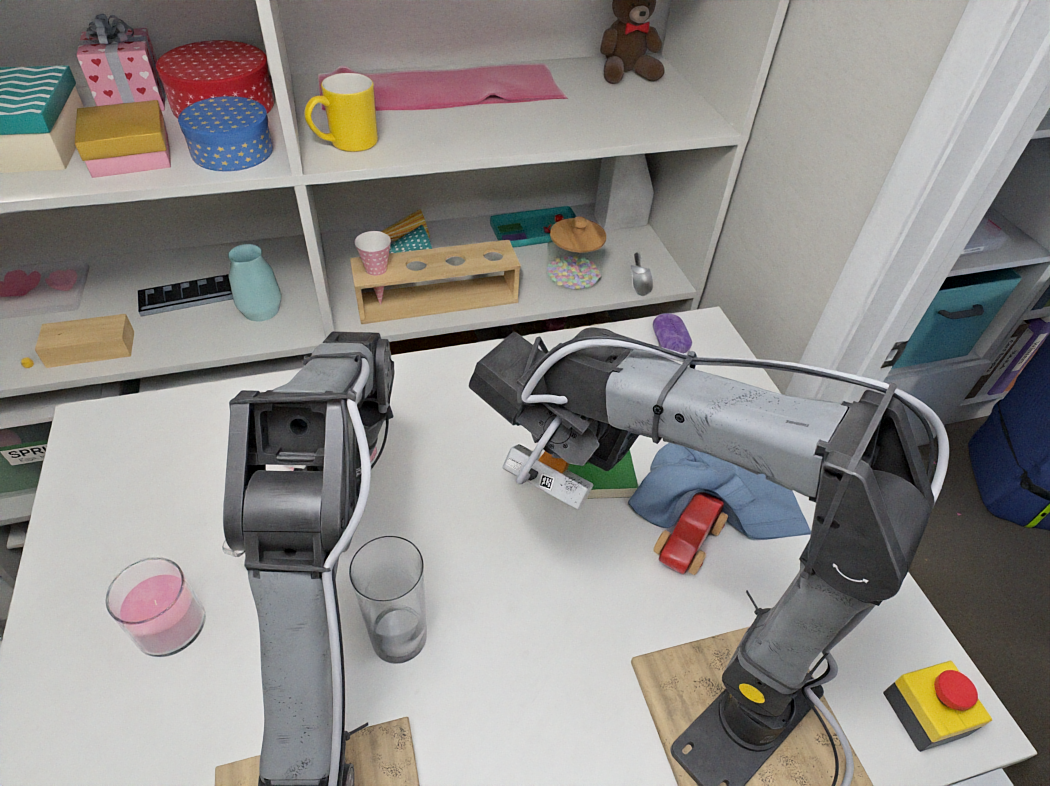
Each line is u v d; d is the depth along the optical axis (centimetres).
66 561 88.6
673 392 53.6
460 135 119.1
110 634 82.5
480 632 85.0
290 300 141.1
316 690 56.1
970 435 234.0
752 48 117.2
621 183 155.6
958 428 235.9
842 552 48.6
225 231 151.6
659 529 96.3
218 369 141.7
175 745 74.7
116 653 81.1
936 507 213.0
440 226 161.7
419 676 81.0
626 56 136.0
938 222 96.1
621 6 129.3
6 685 78.0
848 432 47.2
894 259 99.2
